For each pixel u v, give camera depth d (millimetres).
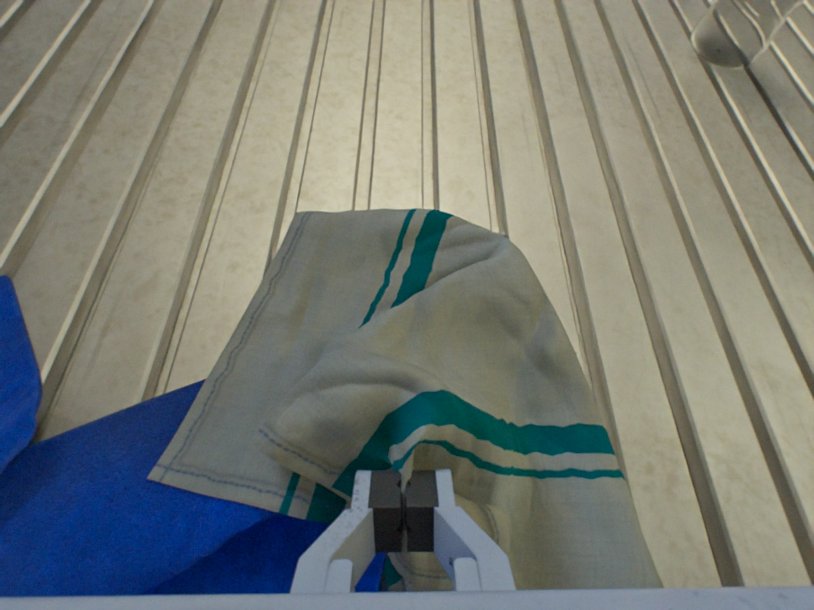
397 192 255
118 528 149
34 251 208
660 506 185
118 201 228
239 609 87
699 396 213
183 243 220
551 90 323
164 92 272
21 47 276
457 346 188
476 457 151
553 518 175
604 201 272
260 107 276
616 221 265
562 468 183
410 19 347
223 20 316
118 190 231
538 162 283
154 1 321
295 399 144
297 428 140
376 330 178
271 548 159
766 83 366
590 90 331
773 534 185
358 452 146
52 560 142
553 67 339
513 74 327
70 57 277
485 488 160
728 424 208
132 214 239
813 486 198
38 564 141
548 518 175
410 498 125
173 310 207
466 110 300
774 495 194
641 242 259
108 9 306
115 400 179
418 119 289
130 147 247
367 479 132
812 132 339
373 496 126
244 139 260
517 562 166
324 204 244
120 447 168
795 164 316
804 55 399
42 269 204
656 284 245
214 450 167
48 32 286
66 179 242
